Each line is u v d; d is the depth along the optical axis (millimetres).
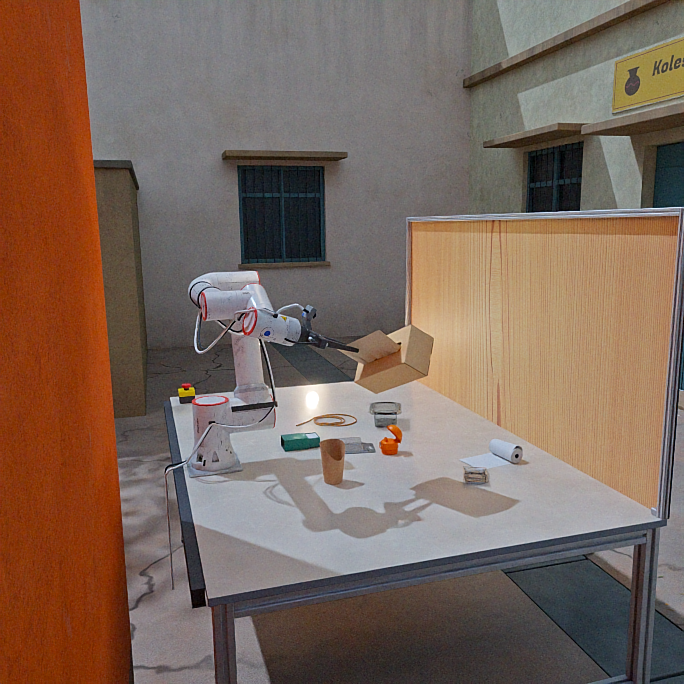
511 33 7597
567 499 1851
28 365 703
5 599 547
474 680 2149
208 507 1833
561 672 2182
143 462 4172
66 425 947
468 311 2695
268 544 1615
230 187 7989
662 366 1704
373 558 1540
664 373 1699
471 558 1564
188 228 7936
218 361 7238
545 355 2197
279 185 8207
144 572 2847
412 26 8266
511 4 7561
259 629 2434
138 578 2800
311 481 2006
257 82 7870
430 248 3006
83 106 1566
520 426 2375
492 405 2558
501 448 2165
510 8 7586
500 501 1843
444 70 8475
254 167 8087
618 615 2492
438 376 3015
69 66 1318
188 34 7574
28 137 797
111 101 7472
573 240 2016
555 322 2131
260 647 2331
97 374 1459
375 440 2375
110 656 1358
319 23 7951
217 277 2159
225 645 1437
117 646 1528
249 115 7908
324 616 2507
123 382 5114
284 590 1435
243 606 1434
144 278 7895
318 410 2769
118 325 5032
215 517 1769
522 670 2193
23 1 832
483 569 1592
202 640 2375
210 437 2075
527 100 7364
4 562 551
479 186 8548
